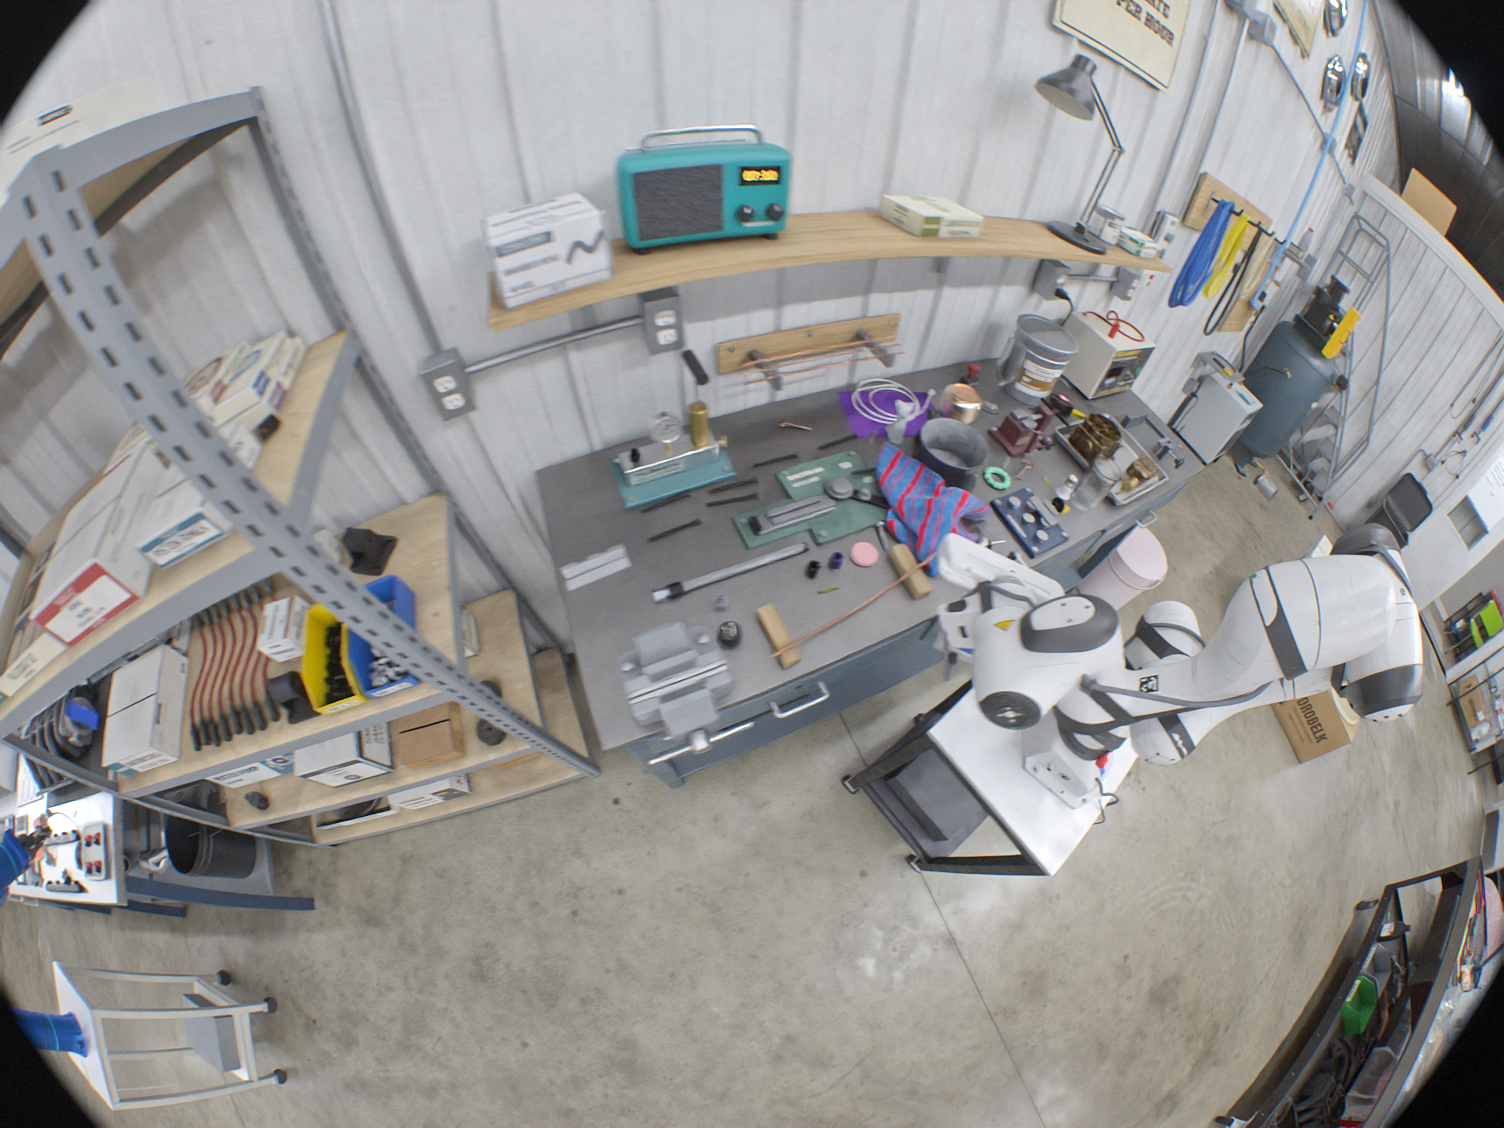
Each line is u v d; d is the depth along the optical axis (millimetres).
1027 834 708
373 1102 693
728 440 1082
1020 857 774
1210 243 1011
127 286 276
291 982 895
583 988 1117
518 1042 977
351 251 512
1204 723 427
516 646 1210
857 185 772
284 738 624
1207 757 1458
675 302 791
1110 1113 678
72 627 231
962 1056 961
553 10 361
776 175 579
